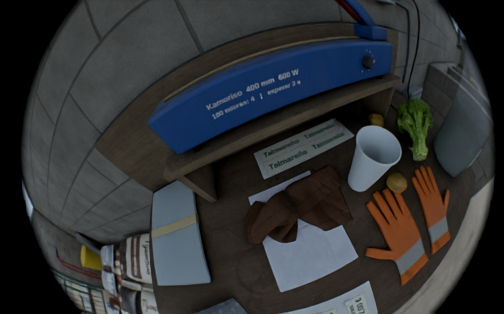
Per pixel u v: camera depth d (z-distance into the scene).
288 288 0.186
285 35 0.237
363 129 0.207
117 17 0.087
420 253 0.104
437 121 0.505
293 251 0.234
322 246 0.222
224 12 0.188
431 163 0.200
